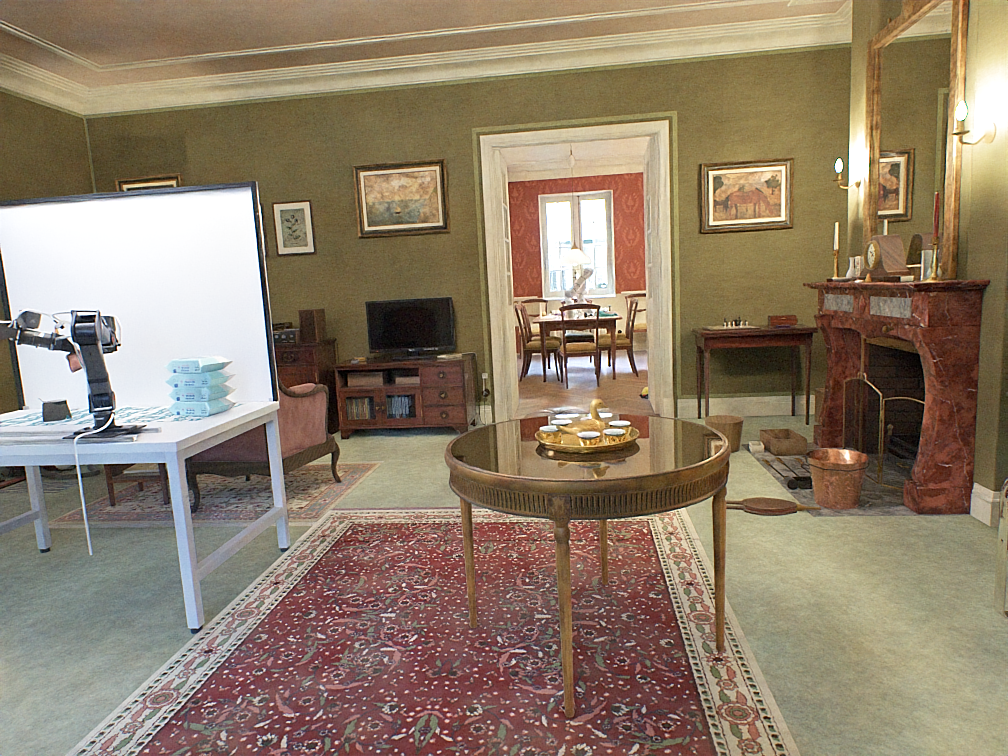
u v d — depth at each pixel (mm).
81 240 3051
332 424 5673
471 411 5491
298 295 5834
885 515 3146
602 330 10865
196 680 2076
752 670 1970
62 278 3090
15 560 3186
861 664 1983
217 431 2532
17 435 2512
